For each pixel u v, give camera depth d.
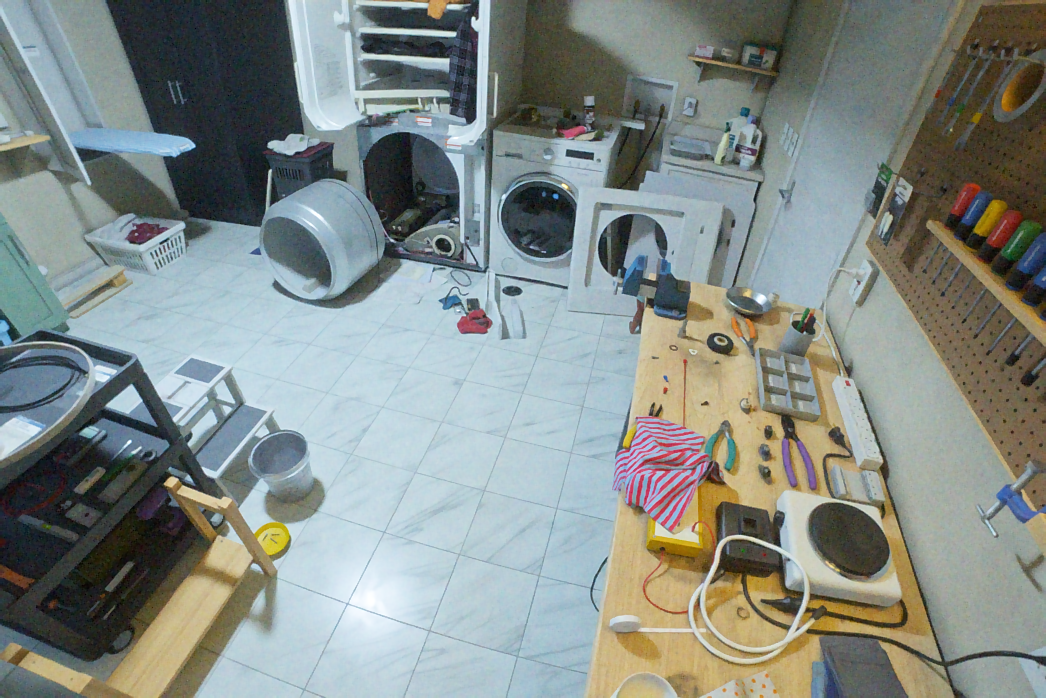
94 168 2.871
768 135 2.771
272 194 3.539
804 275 1.843
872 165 1.379
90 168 2.846
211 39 2.710
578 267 2.905
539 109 3.060
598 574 1.752
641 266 1.406
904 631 0.750
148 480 1.321
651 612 0.769
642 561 0.842
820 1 2.089
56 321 2.382
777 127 2.587
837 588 0.759
